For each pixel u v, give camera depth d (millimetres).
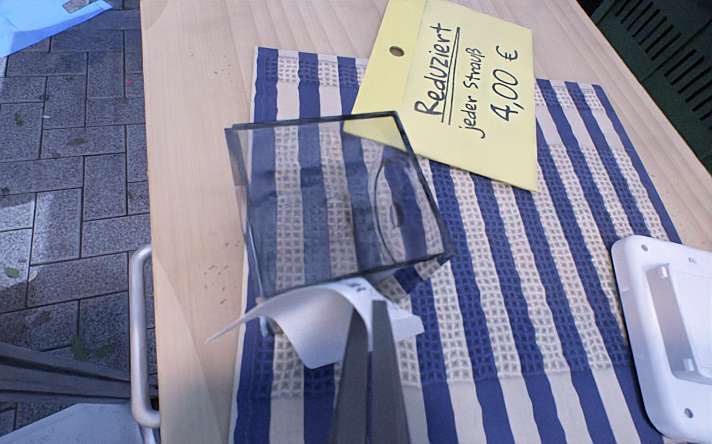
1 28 1201
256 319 192
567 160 297
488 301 225
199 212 216
